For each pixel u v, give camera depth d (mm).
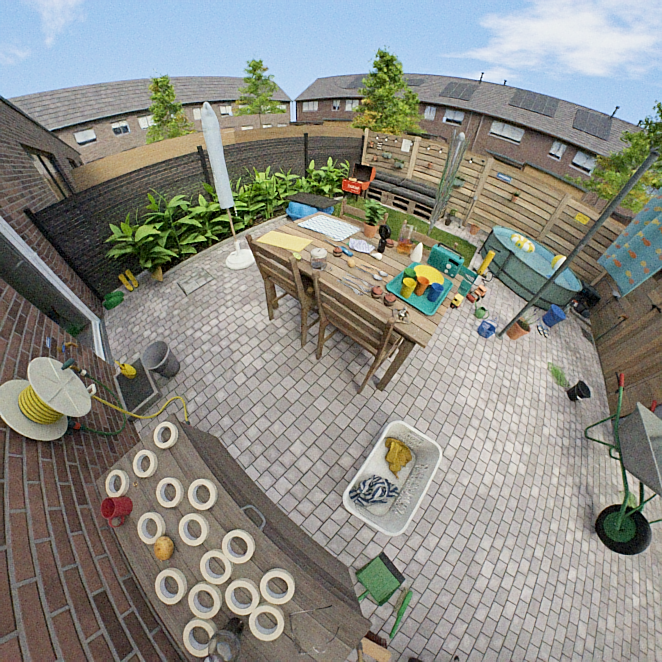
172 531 498
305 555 636
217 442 1127
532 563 690
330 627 357
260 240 1395
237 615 357
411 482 1060
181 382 1462
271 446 1249
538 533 802
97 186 1313
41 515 272
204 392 1435
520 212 2852
